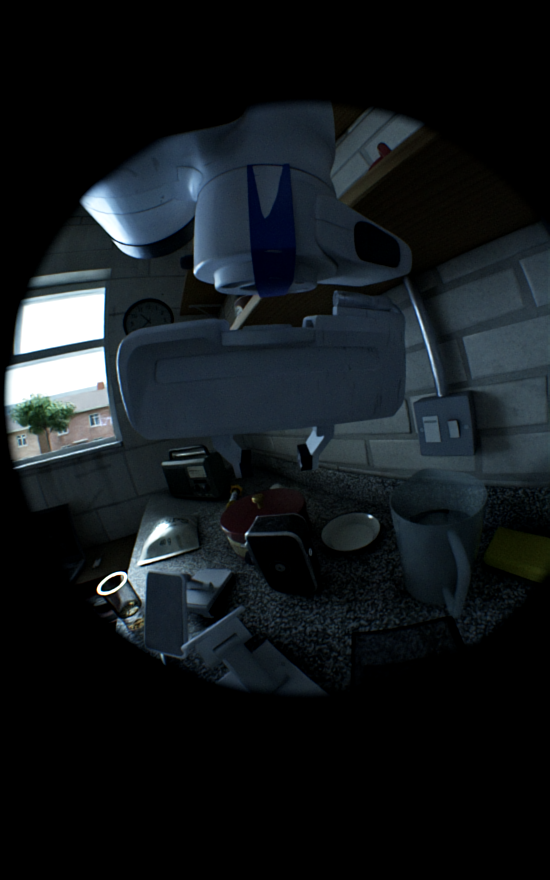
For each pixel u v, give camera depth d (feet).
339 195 1.039
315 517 1.340
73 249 1.775
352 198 0.389
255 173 0.186
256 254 0.240
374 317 0.438
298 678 0.284
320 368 0.415
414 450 1.104
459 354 0.814
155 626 0.391
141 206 0.223
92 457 1.963
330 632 0.465
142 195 0.197
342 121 0.695
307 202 0.226
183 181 0.214
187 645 0.265
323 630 0.478
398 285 0.969
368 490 1.315
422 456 1.066
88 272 2.028
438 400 0.821
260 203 0.207
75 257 1.817
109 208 0.191
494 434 0.733
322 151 0.215
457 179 0.284
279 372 0.399
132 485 2.263
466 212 0.400
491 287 0.613
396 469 1.231
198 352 0.341
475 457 0.819
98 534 1.760
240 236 0.225
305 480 1.942
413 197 0.366
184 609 0.451
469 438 0.724
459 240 0.555
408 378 1.063
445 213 0.418
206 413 0.384
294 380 0.403
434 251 0.642
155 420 0.362
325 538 1.007
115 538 1.900
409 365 1.042
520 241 0.447
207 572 0.827
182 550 1.062
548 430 0.526
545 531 0.459
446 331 0.837
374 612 0.509
